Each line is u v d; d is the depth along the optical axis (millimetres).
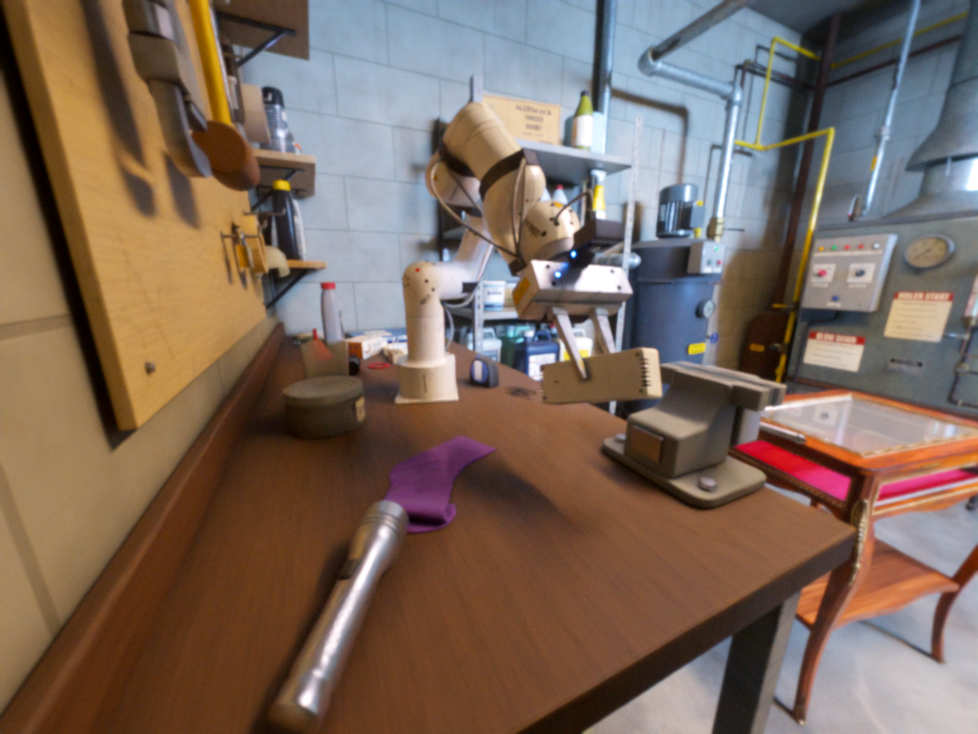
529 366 1752
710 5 2168
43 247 231
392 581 310
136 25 272
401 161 1650
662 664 261
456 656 249
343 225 1609
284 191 1095
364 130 1561
